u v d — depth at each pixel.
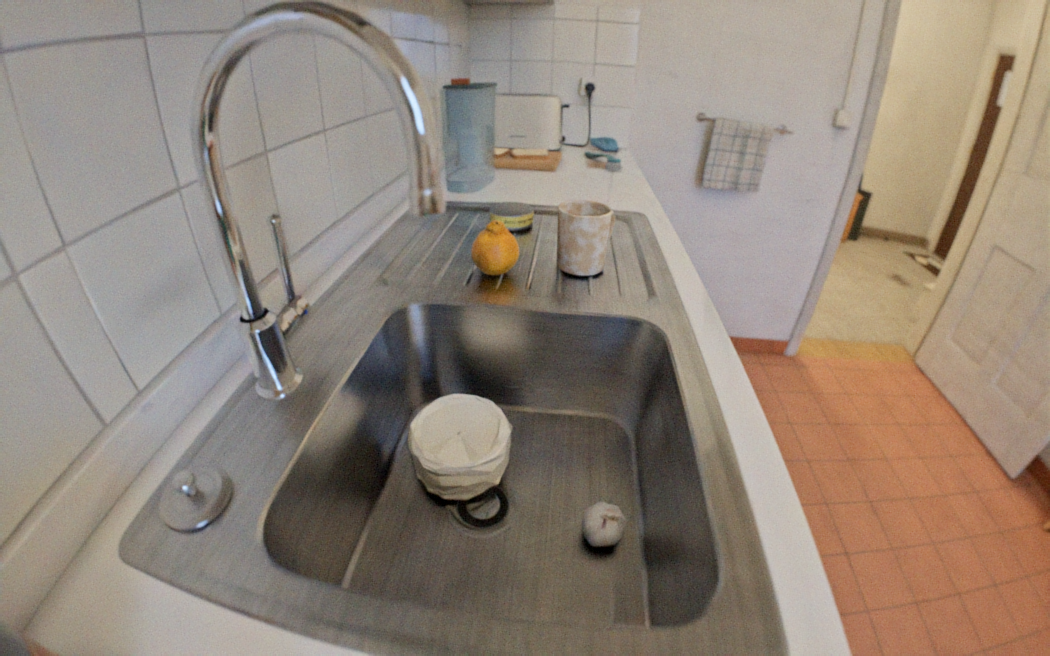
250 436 0.349
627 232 0.801
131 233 0.297
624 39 1.328
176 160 0.336
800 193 1.547
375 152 0.791
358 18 0.220
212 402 0.383
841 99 1.318
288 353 0.396
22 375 0.201
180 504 0.271
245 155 0.437
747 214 1.630
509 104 1.303
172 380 0.343
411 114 0.246
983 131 2.661
